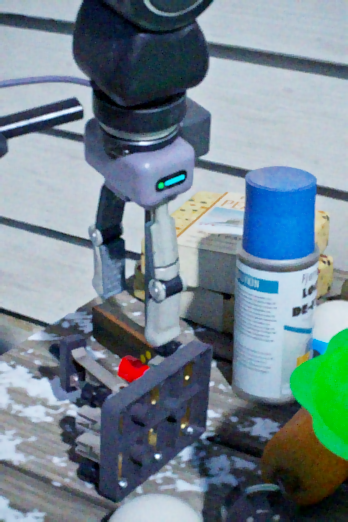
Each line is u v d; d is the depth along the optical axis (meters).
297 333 0.736
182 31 0.514
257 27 0.930
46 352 0.818
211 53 0.976
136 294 0.890
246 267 0.725
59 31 1.056
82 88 1.055
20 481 0.674
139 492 0.667
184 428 0.714
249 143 0.977
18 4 1.055
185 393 0.704
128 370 0.669
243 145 0.980
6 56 1.094
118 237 0.641
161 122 0.543
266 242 0.713
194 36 0.520
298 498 0.637
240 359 0.754
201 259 0.829
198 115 0.575
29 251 1.167
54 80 0.531
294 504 0.598
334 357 0.551
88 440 0.663
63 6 1.028
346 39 0.891
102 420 0.635
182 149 0.559
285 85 0.944
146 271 0.762
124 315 0.813
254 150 0.976
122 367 0.671
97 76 0.529
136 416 0.654
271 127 0.961
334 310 0.793
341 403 0.539
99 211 0.617
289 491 0.602
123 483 0.660
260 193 0.703
